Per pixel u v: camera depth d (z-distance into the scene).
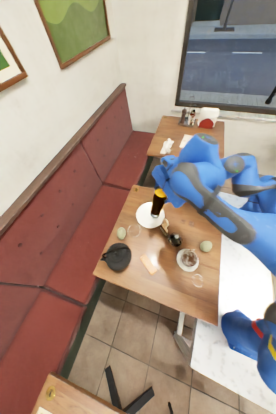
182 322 1.169
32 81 0.796
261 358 0.473
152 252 0.883
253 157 0.575
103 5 1.152
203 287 0.771
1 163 0.746
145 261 0.844
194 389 1.070
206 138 0.411
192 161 0.452
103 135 1.446
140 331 1.261
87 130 1.199
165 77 1.536
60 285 1.082
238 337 0.654
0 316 0.834
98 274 0.836
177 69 1.453
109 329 1.281
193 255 0.823
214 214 0.338
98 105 1.388
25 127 0.816
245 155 0.579
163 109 1.802
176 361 1.151
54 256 1.134
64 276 1.114
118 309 1.354
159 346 1.204
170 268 0.829
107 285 1.464
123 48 1.453
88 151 1.281
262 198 0.781
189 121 1.508
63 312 0.993
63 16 0.871
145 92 1.711
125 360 1.172
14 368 0.862
